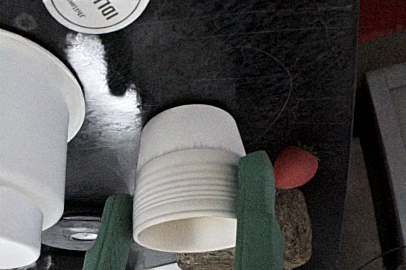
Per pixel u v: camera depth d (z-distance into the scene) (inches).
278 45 5.05
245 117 6.95
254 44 5.08
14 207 5.46
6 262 6.79
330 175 9.07
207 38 5.06
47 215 6.53
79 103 6.67
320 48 4.99
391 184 48.66
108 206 7.57
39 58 5.51
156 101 6.67
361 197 59.14
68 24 4.84
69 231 12.99
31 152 5.33
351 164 60.91
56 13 4.65
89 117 7.27
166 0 4.46
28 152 5.29
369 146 60.25
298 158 7.34
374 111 51.26
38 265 18.10
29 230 5.74
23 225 5.60
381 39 45.46
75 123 7.33
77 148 8.52
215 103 6.60
